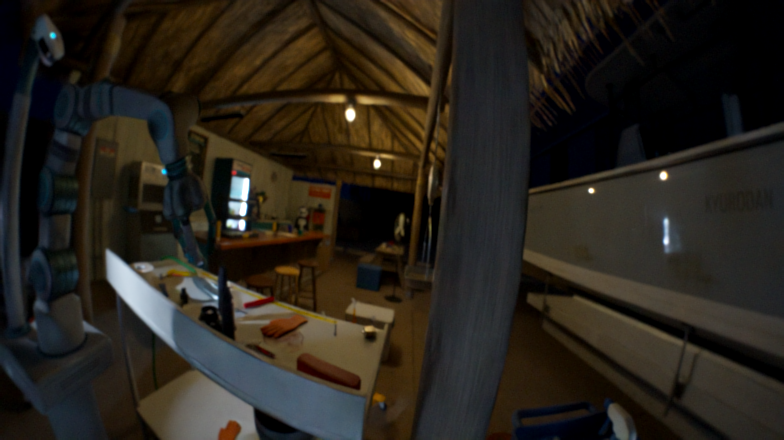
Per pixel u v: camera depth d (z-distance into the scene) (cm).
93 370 20.5
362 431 41.6
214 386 103.6
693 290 65.8
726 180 40.8
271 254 303.4
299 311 100.7
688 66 102.6
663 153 176.4
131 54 148.9
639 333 131.6
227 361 44.1
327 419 42.1
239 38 285.7
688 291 70.2
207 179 377.0
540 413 60.0
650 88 168.8
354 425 41.6
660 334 107.3
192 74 268.2
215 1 196.6
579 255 216.0
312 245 454.5
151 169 201.6
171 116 26.6
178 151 30.7
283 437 62.8
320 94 269.4
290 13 310.7
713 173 50.7
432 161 566.7
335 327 87.5
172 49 203.8
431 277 189.6
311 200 750.6
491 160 33.3
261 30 303.1
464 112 36.6
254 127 510.8
